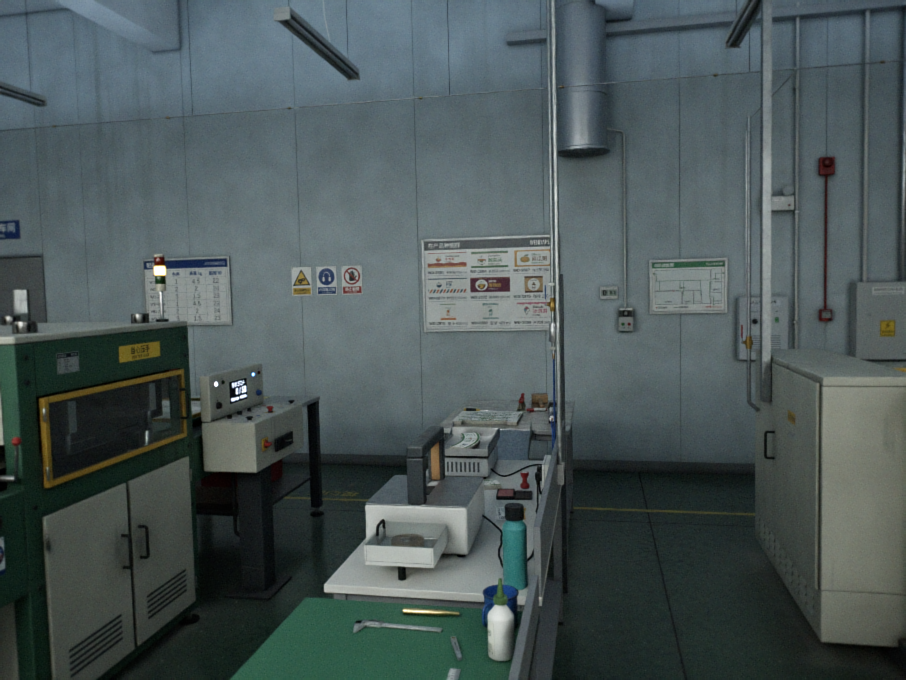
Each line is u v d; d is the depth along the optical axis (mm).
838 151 5894
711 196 6108
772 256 6045
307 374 6930
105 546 3003
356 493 5928
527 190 6406
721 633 3433
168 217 7108
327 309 6847
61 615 2753
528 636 1631
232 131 6917
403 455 6795
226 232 6998
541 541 2036
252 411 4049
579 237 6344
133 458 3220
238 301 7021
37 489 2666
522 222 6433
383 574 2208
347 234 6759
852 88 5843
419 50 6513
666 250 6208
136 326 3253
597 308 6354
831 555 3095
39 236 7407
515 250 6454
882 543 3052
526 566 2082
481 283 6533
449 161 6526
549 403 4848
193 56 6945
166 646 3439
